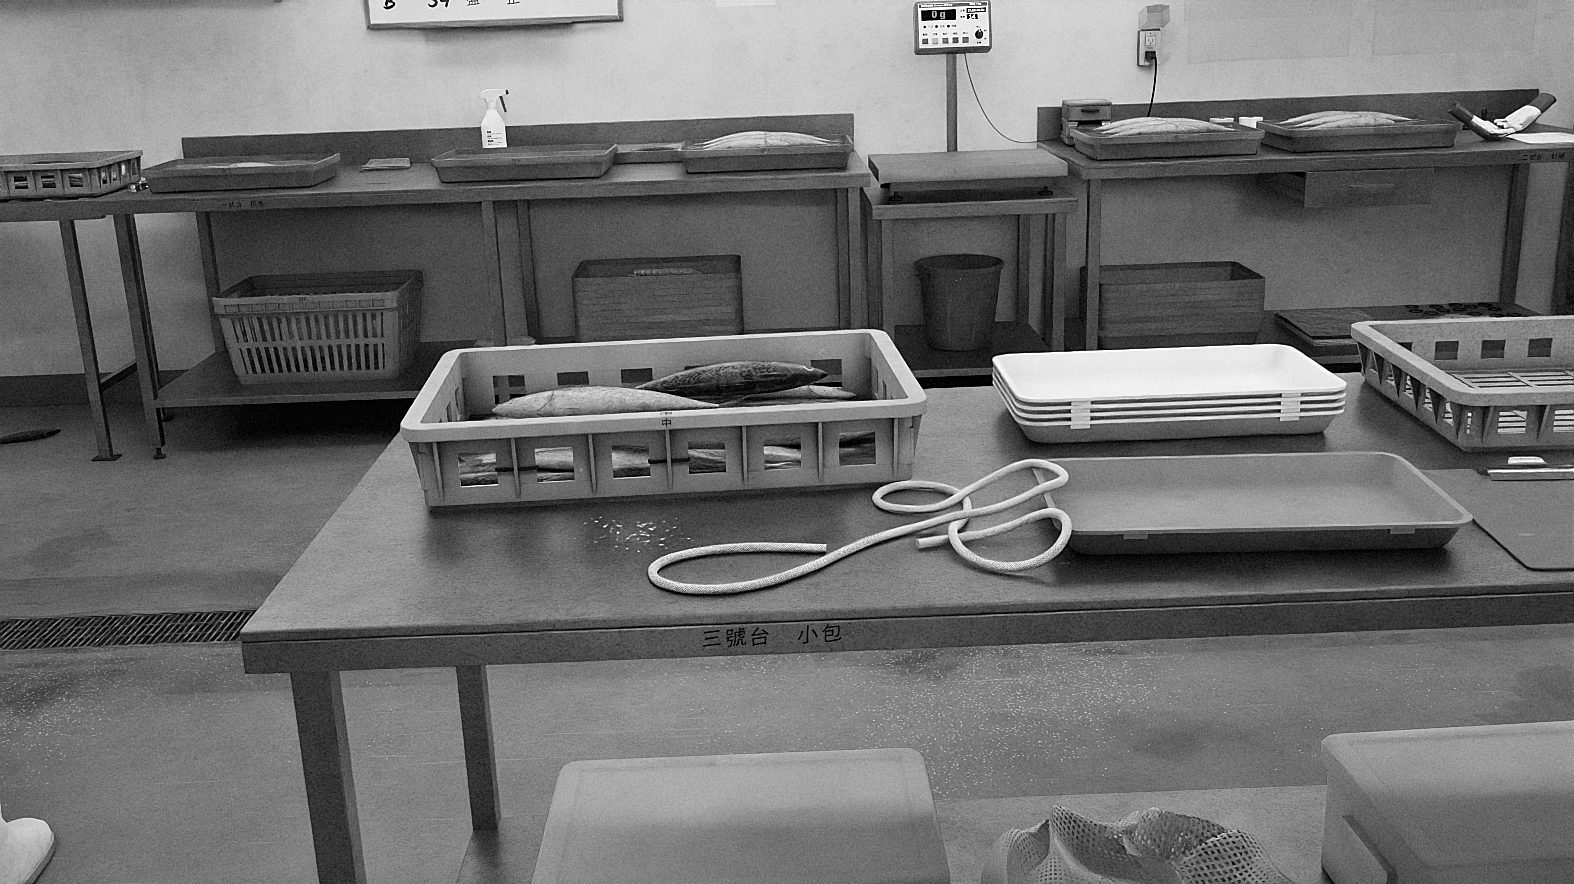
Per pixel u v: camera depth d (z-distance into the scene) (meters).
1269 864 2.039
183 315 5.640
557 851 1.880
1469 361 2.152
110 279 5.596
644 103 5.445
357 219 5.548
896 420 1.733
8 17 5.324
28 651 3.528
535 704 3.173
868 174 4.734
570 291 5.637
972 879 2.146
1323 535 1.512
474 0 5.316
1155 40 5.372
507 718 3.116
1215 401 1.879
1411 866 1.827
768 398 2.064
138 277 4.850
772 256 5.612
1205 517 1.632
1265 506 1.659
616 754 2.953
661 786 2.031
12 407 5.725
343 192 4.723
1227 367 2.099
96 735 3.107
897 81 5.437
